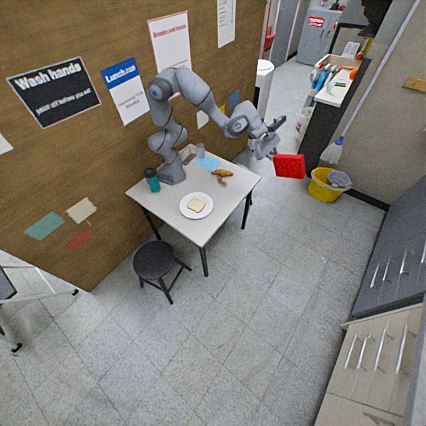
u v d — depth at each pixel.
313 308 1.632
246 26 1.644
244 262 1.875
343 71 2.226
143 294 1.730
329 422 1.042
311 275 1.789
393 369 0.865
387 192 2.038
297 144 2.892
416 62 1.373
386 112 1.640
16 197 0.971
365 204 2.233
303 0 4.019
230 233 2.061
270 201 2.292
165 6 1.078
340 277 1.772
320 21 3.989
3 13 0.682
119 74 1.063
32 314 1.659
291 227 2.084
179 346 1.504
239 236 2.039
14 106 0.813
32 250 1.160
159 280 1.430
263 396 1.331
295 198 2.309
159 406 1.315
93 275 1.665
